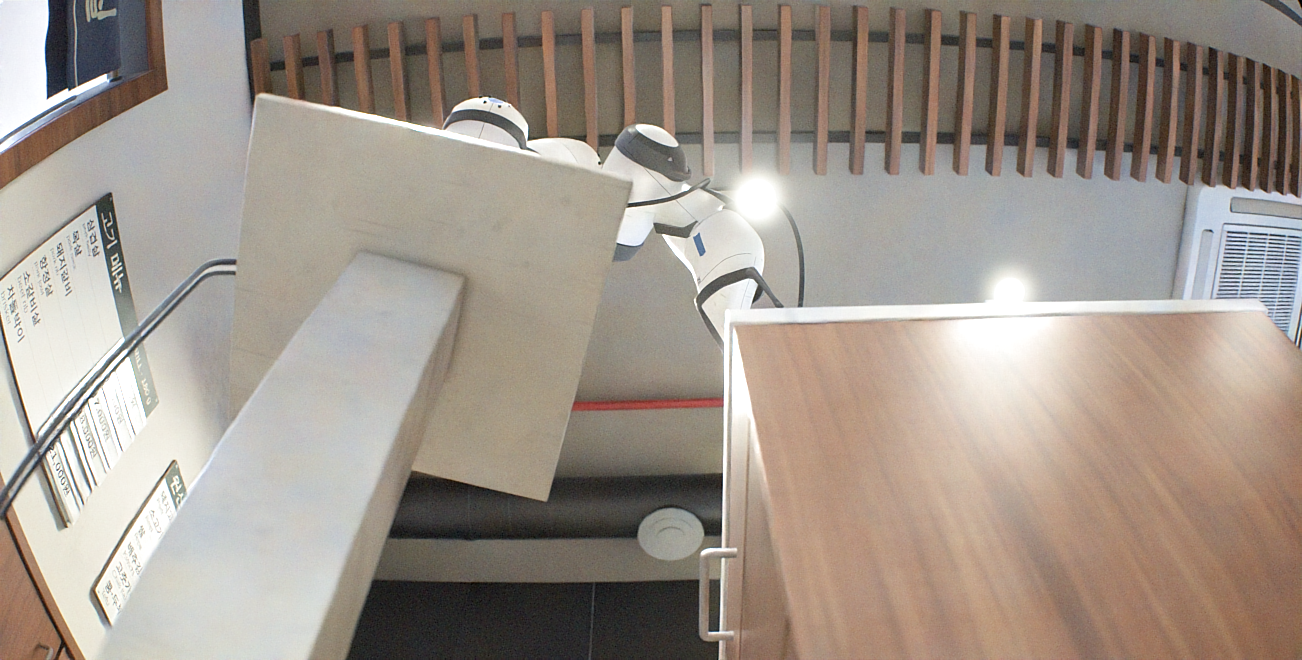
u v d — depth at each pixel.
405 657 3.137
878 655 0.455
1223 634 0.421
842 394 0.710
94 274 1.744
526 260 0.788
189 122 2.228
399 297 0.722
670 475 3.128
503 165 0.751
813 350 0.780
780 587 0.533
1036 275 2.980
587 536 3.078
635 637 3.242
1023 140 2.698
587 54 2.565
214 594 0.391
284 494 0.474
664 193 1.338
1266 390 0.673
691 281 2.987
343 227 0.773
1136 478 0.580
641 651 3.174
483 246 0.782
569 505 3.039
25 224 1.450
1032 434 0.643
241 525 0.441
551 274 0.794
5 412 1.363
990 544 0.532
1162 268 2.966
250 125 2.655
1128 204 2.862
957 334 0.799
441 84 2.615
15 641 0.861
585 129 2.767
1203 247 2.879
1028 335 0.793
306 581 0.422
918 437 0.649
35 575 0.982
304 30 2.607
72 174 1.639
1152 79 2.561
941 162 2.811
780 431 0.664
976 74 2.683
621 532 3.062
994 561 0.517
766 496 0.600
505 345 0.823
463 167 0.751
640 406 3.089
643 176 1.312
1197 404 0.664
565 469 3.301
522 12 2.607
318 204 0.763
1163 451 0.607
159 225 2.085
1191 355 0.743
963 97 2.617
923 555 0.528
